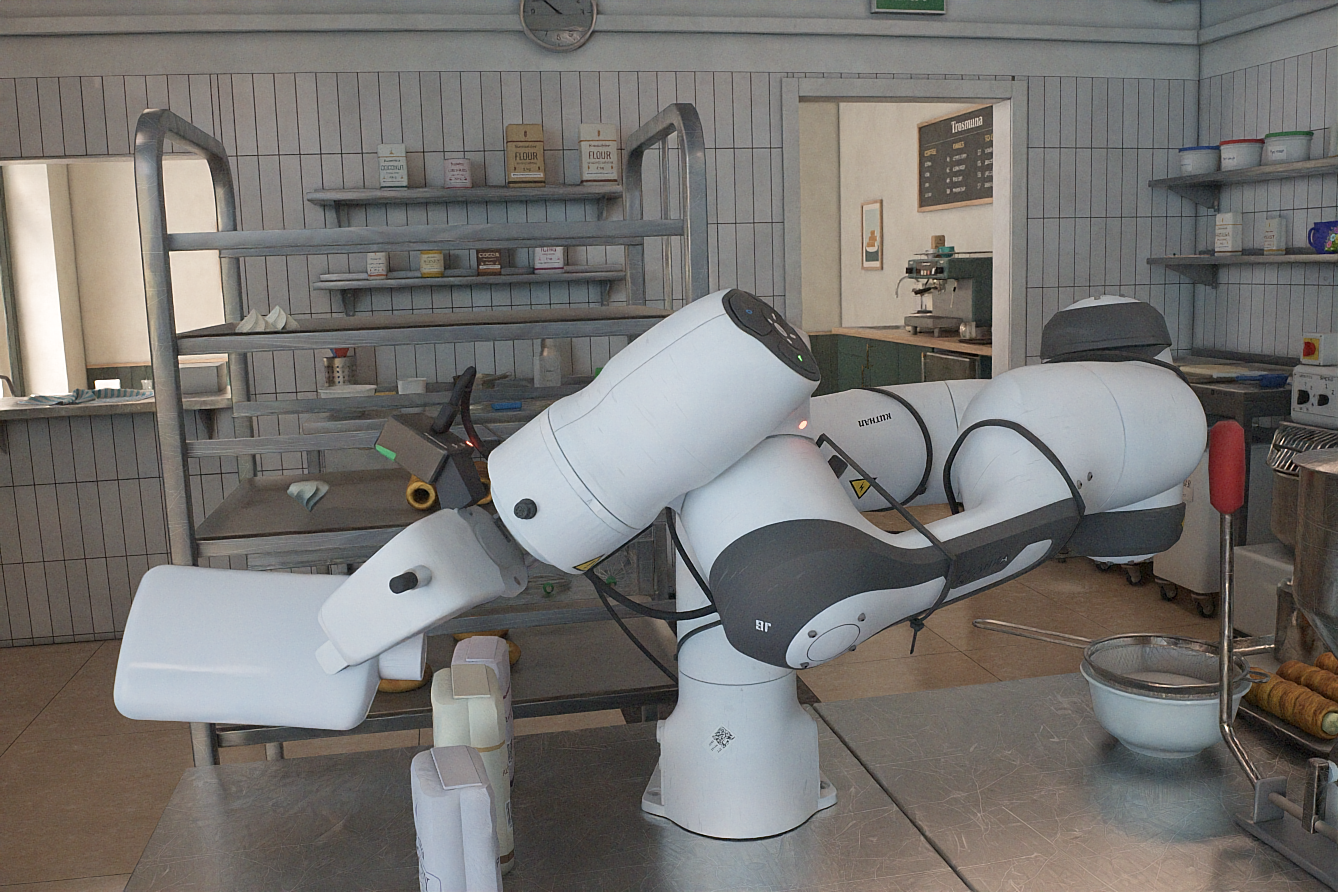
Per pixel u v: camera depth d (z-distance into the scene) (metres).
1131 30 4.805
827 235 9.607
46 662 4.093
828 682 3.704
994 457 0.724
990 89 4.741
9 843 2.730
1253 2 4.566
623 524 0.615
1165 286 5.056
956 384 0.989
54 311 8.020
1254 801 0.970
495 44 4.326
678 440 0.589
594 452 0.599
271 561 1.684
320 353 4.359
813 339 9.702
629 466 0.599
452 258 4.409
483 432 1.308
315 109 4.226
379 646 0.570
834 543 0.598
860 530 0.618
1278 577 3.532
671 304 1.527
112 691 3.783
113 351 8.589
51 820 2.852
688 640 1.015
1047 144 4.841
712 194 4.579
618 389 0.597
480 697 0.930
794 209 4.645
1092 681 1.146
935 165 7.668
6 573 4.236
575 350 4.559
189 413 4.292
